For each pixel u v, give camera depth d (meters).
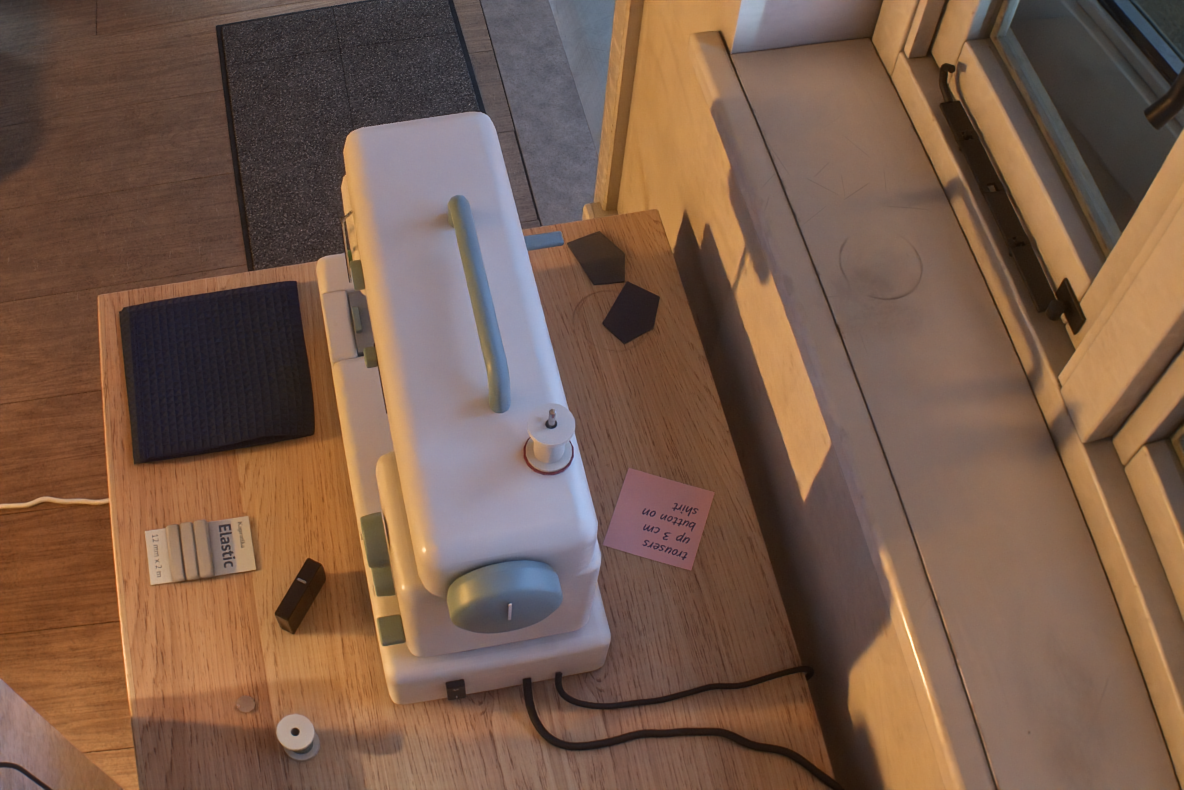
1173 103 0.661
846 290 0.965
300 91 2.370
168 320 1.214
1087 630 0.809
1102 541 0.836
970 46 0.991
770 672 1.040
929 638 0.809
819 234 0.994
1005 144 0.958
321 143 2.302
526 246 1.053
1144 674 0.787
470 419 0.868
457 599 0.819
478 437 0.861
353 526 1.110
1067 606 0.820
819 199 1.013
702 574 1.091
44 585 1.828
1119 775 0.748
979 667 0.797
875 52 1.105
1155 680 0.773
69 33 2.462
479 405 0.874
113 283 2.136
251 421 1.149
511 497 0.836
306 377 1.186
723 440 1.164
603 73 2.405
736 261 1.178
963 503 0.866
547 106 2.371
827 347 0.937
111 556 1.861
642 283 1.259
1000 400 0.912
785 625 1.064
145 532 1.097
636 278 1.262
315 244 2.180
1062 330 0.910
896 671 0.913
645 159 1.449
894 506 0.865
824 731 1.094
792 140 1.046
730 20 1.086
